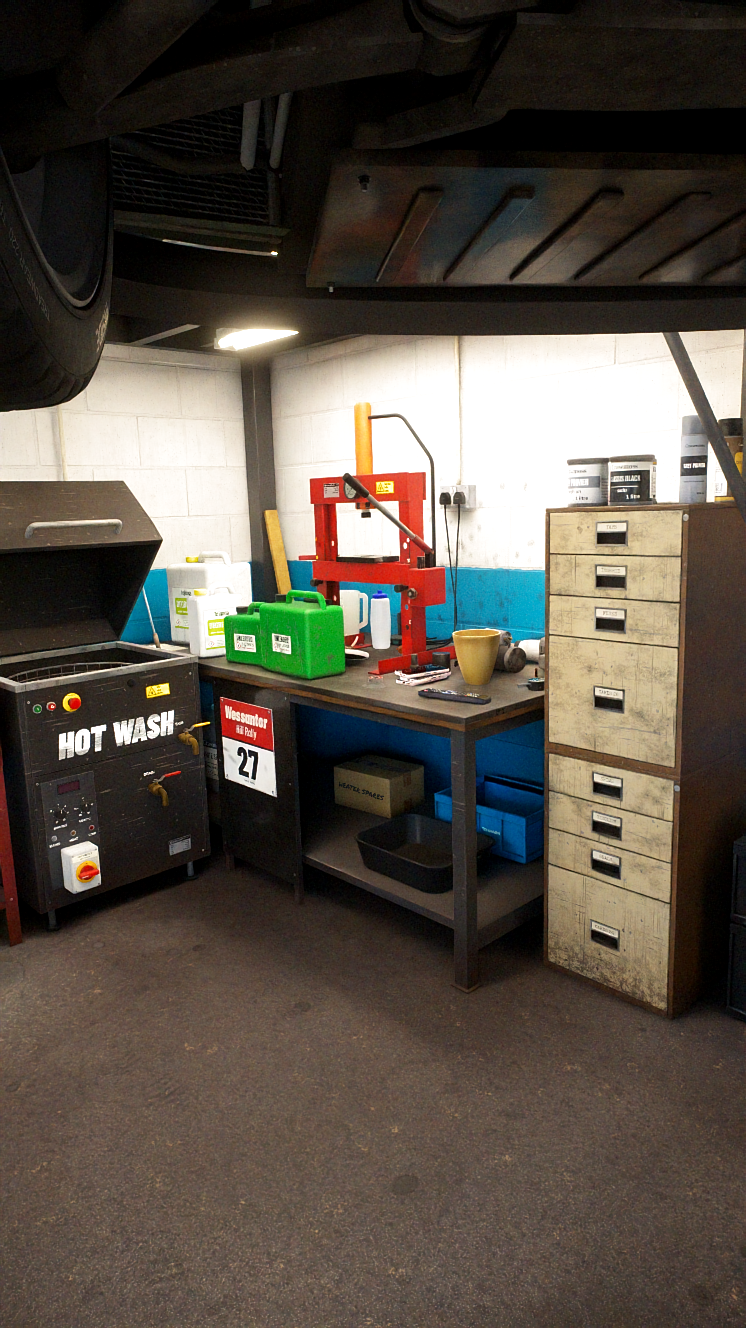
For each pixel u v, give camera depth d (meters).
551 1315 1.470
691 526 2.056
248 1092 2.057
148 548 3.231
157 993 2.492
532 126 0.954
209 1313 1.494
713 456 2.611
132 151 0.985
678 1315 1.462
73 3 0.714
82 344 0.596
